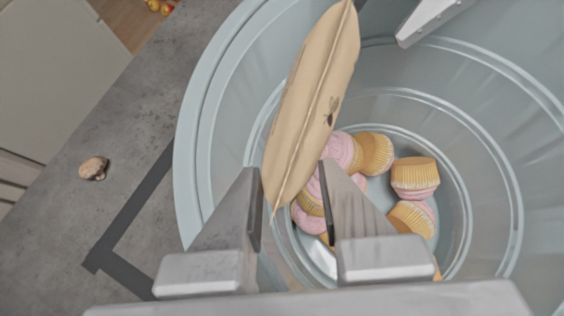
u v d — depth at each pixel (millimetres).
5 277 480
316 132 105
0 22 683
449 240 394
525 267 262
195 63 592
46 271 477
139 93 580
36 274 477
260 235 105
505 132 299
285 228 370
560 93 242
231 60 200
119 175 523
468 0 135
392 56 303
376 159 389
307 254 440
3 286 475
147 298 448
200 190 166
